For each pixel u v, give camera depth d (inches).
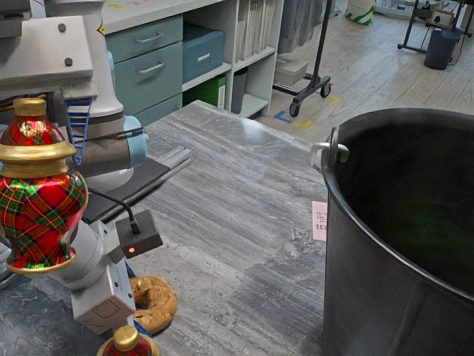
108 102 19.92
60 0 18.01
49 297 23.42
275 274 25.78
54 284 24.14
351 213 14.05
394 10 210.08
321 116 122.76
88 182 27.87
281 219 29.82
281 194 32.11
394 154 21.10
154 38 69.64
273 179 33.58
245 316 23.27
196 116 41.00
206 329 22.48
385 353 15.75
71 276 18.28
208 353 21.41
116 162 20.54
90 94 14.66
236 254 26.86
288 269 26.17
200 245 27.27
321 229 29.25
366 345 16.50
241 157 35.80
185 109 41.98
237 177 33.46
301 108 126.03
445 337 13.40
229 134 38.72
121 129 20.46
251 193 31.95
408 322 13.94
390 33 190.59
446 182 21.85
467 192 21.68
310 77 127.64
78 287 18.87
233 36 92.47
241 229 28.72
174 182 32.38
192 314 23.15
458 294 11.68
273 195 31.94
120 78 68.93
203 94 99.08
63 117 25.81
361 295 15.53
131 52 68.85
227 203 30.81
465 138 20.82
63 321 22.30
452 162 21.40
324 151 16.90
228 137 38.28
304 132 114.69
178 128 38.93
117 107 20.20
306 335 22.61
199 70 88.70
